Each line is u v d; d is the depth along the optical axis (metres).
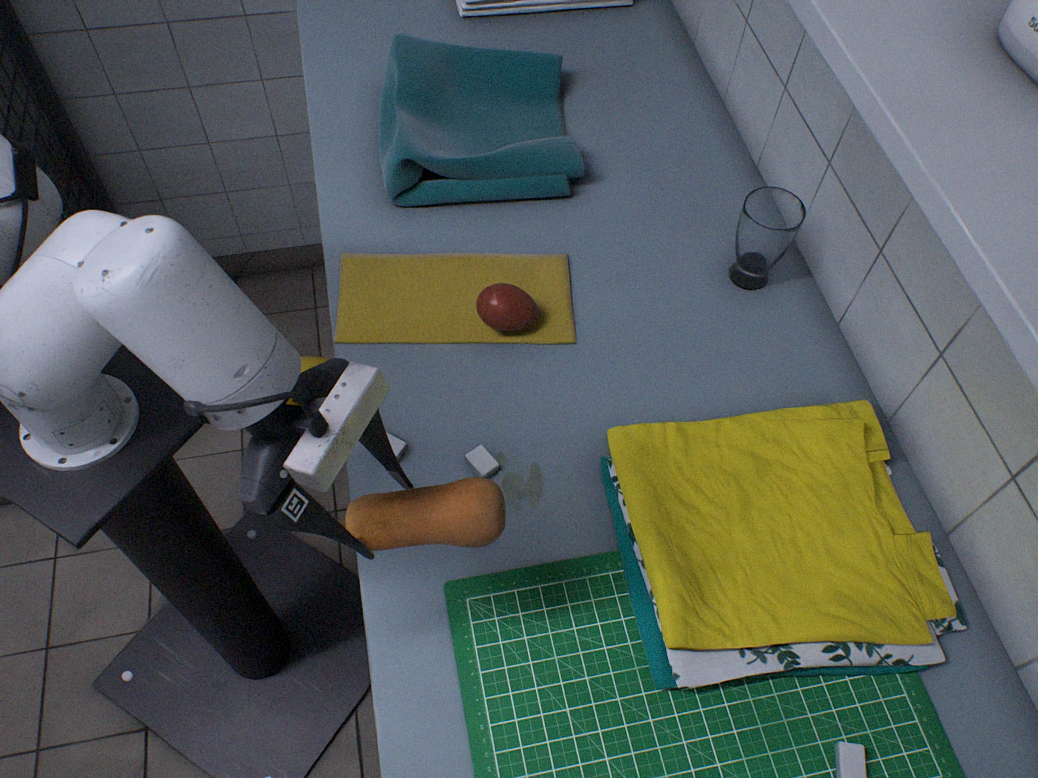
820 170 1.076
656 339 1.070
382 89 1.266
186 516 1.137
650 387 1.030
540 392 1.021
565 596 0.881
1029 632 0.828
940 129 0.498
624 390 1.026
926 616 0.864
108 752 1.626
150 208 2.030
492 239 1.154
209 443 1.999
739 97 1.270
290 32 1.725
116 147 1.870
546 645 0.852
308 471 0.542
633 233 1.168
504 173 1.163
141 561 1.160
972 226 0.455
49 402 0.519
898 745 0.810
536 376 1.033
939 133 0.496
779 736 0.812
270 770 1.606
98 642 1.739
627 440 0.944
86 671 1.707
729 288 1.120
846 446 0.950
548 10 1.439
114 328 0.494
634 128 1.288
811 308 1.105
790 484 0.933
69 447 0.919
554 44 1.395
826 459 0.945
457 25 1.415
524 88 1.296
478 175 1.159
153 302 0.482
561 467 0.966
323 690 1.689
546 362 1.045
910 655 0.839
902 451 0.992
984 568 0.880
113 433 0.947
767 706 0.826
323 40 1.382
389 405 1.004
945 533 0.936
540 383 1.028
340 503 1.925
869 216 0.986
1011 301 0.429
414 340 1.055
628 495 0.904
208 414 0.551
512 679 0.833
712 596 0.857
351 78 1.331
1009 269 0.439
